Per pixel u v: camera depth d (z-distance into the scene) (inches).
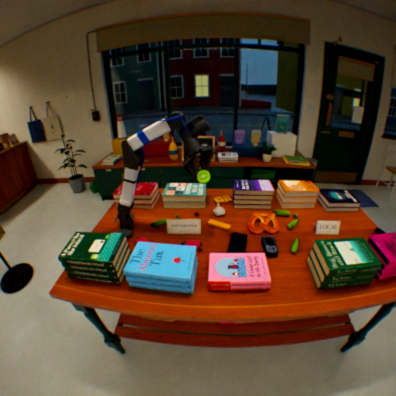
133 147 30.90
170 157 97.41
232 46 91.47
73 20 80.29
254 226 39.45
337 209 42.54
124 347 43.06
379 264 22.61
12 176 105.01
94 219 93.85
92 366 37.32
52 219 93.59
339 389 29.93
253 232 37.30
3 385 25.99
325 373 34.27
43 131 115.68
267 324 41.60
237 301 25.27
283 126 98.56
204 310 24.27
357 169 116.76
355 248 25.89
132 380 35.75
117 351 41.87
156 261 27.25
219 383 35.87
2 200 96.72
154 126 29.58
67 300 24.95
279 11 76.76
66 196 115.97
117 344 37.78
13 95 101.54
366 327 31.42
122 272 28.37
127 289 26.98
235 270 27.49
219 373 38.00
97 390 32.27
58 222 91.31
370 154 110.45
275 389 33.33
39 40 84.30
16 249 71.87
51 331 43.55
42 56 89.93
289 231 37.56
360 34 75.38
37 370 32.72
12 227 86.15
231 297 25.88
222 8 78.74
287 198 43.57
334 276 23.96
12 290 52.16
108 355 40.59
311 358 38.42
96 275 26.88
